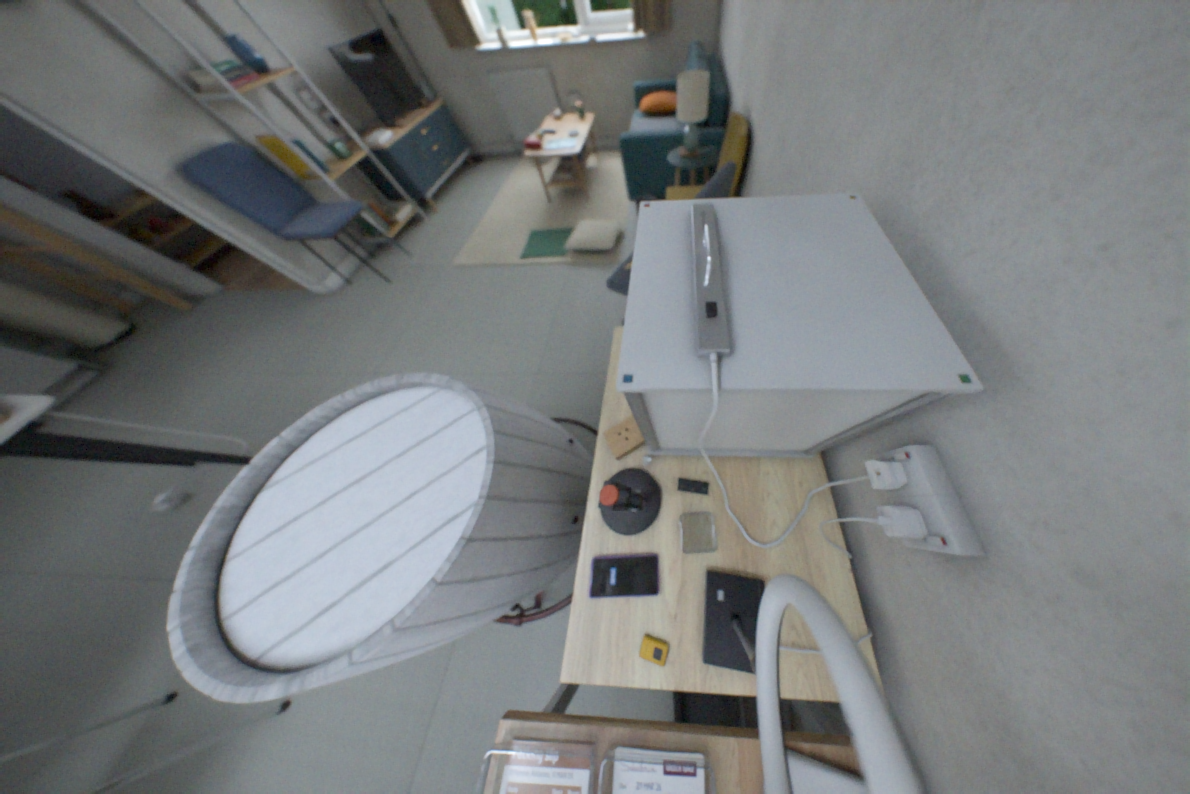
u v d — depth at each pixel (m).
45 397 0.805
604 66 2.660
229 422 1.603
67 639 1.118
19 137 1.817
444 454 0.567
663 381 0.292
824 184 0.666
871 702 0.150
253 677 0.389
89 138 1.266
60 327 1.814
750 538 0.544
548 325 1.860
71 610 1.168
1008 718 0.294
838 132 0.608
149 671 1.053
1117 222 0.222
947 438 0.361
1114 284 0.223
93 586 1.210
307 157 1.851
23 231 1.600
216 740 0.840
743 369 0.294
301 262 1.970
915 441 0.410
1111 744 0.224
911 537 0.362
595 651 0.475
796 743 0.412
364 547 0.487
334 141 2.019
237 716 0.977
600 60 2.625
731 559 0.532
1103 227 0.229
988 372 0.314
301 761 0.915
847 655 0.171
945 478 0.358
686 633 0.481
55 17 1.191
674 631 0.483
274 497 0.541
